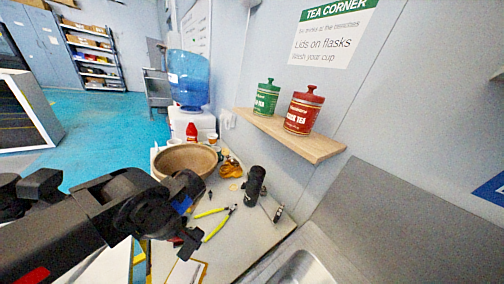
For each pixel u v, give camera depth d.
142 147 1.964
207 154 0.711
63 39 3.263
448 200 0.235
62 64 3.410
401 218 0.282
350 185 0.354
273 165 0.613
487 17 0.188
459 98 0.214
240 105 0.784
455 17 0.207
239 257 0.403
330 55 0.355
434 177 0.244
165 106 3.722
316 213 0.451
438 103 0.230
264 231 0.486
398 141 0.276
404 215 0.278
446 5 0.212
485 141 0.201
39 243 0.099
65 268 0.114
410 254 0.278
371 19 0.284
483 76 0.196
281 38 0.480
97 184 0.145
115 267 0.383
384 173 0.295
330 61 0.357
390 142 0.286
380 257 0.322
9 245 0.095
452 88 0.217
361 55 0.305
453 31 0.210
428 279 0.262
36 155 1.479
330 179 0.404
